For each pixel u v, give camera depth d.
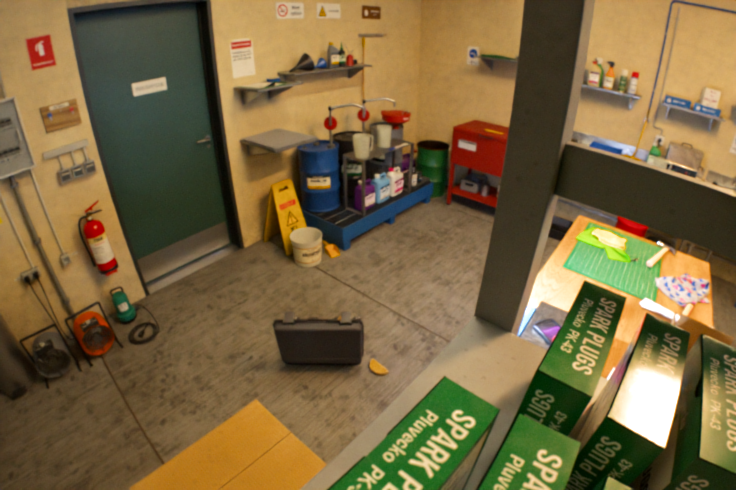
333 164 3.358
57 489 1.430
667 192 0.206
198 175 2.972
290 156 3.475
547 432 0.144
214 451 0.825
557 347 0.186
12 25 1.481
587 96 3.305
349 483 0.129
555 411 0.176
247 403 2.023
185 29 2.409
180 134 2.717
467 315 2.679
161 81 2.438
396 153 4.031
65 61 1.791
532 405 0.185
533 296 1.453
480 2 3.589
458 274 3.109
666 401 0.150
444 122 4.551
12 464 1.482
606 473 0.156
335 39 3.328
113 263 2.358
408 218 3.948
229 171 3.031
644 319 0.210
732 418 0.135
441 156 4.145
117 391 2.010
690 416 0.151
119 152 2.396
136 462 1.639
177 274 3.063
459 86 4.207
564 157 0.247
